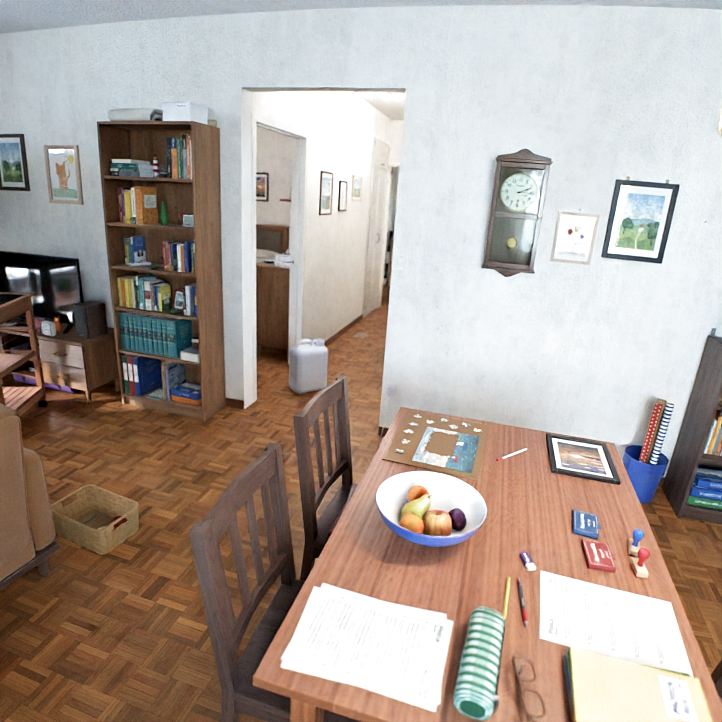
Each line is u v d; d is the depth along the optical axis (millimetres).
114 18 2972
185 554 2169
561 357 2911
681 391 2774
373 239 6518
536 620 1016
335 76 2790
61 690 1513
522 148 2636
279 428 3406
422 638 958
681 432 2792
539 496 1468
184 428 3308
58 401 3560
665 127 2417
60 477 2651
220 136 3088
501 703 833
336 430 1876
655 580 1144
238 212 3209
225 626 1069
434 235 2907
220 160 3136
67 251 3698
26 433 3077
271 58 2856
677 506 2679
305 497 1606
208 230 3124
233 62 2924
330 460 1828
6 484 1634
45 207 3635
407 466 1591
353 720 1076
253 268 3466
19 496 1707
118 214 3255
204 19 2892
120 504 2316
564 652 941
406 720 796
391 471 1555
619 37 2355
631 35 2338
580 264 2729
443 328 3060
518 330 2935
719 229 2482
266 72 2889
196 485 2686
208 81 3002
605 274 2707
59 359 3440
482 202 2777
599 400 2922
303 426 1526
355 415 3689
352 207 5469
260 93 3185
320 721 971
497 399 3099
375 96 5053
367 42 2688
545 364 2950
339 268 5349
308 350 3896
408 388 3246
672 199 2486
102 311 3488
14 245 3833
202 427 3340
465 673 828
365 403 3914
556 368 2938
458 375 3124
